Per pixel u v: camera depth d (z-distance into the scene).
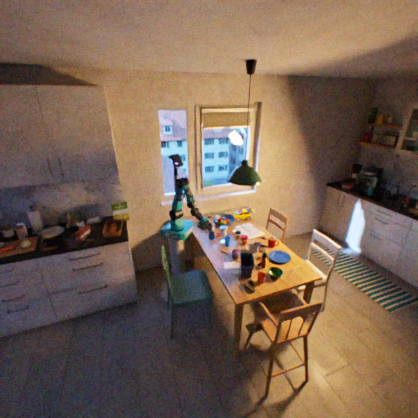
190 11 0.856
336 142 3.618
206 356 2.137
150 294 2.835
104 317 2.535
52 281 2.236
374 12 0.880
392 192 3.267
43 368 2.050
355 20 0.965
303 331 1.766
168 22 0.971
